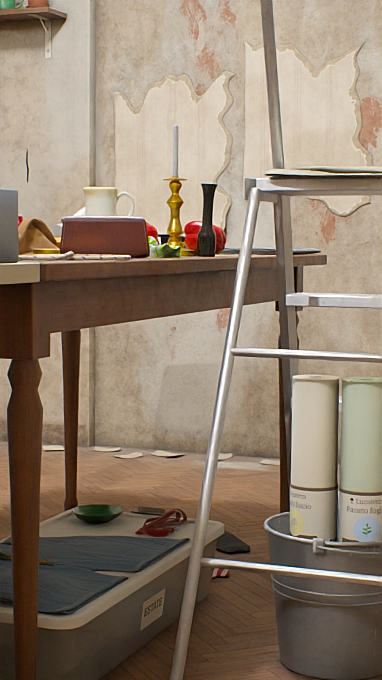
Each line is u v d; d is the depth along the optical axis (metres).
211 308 2.641
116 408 4.678
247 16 4.383
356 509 2.229
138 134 4.561
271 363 4.444
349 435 2.230
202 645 2.397
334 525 2.282
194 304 2.544
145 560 2.379
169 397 4.596
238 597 2.721
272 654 2.349
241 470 4.226
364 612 2.188
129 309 2.236
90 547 2.476
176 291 2.448
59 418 4.708
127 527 2.703
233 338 2.216
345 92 4.274
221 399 2.195
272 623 2.538
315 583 2.185
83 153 4.591
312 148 4.330
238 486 3.951
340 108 4.285
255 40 4.378
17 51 4.658
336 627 2.189
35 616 1.941
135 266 2.105
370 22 4.228
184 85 4.484
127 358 4.646
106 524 2.730
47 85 4.624
